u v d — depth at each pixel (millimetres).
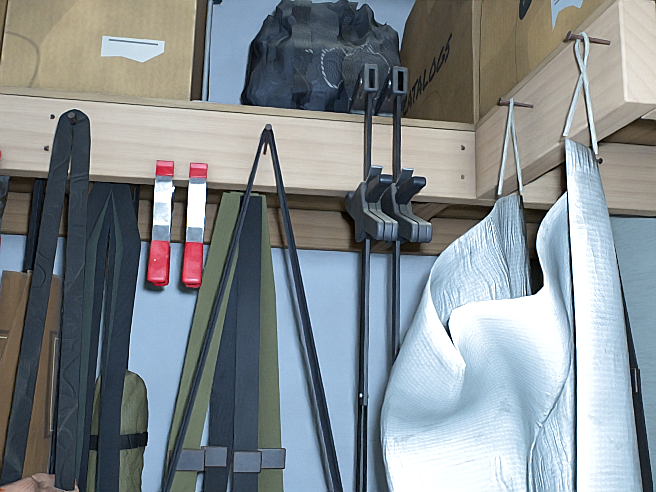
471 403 588
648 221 1176
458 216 1526
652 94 589
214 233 999
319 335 1486
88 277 923
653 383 1139
